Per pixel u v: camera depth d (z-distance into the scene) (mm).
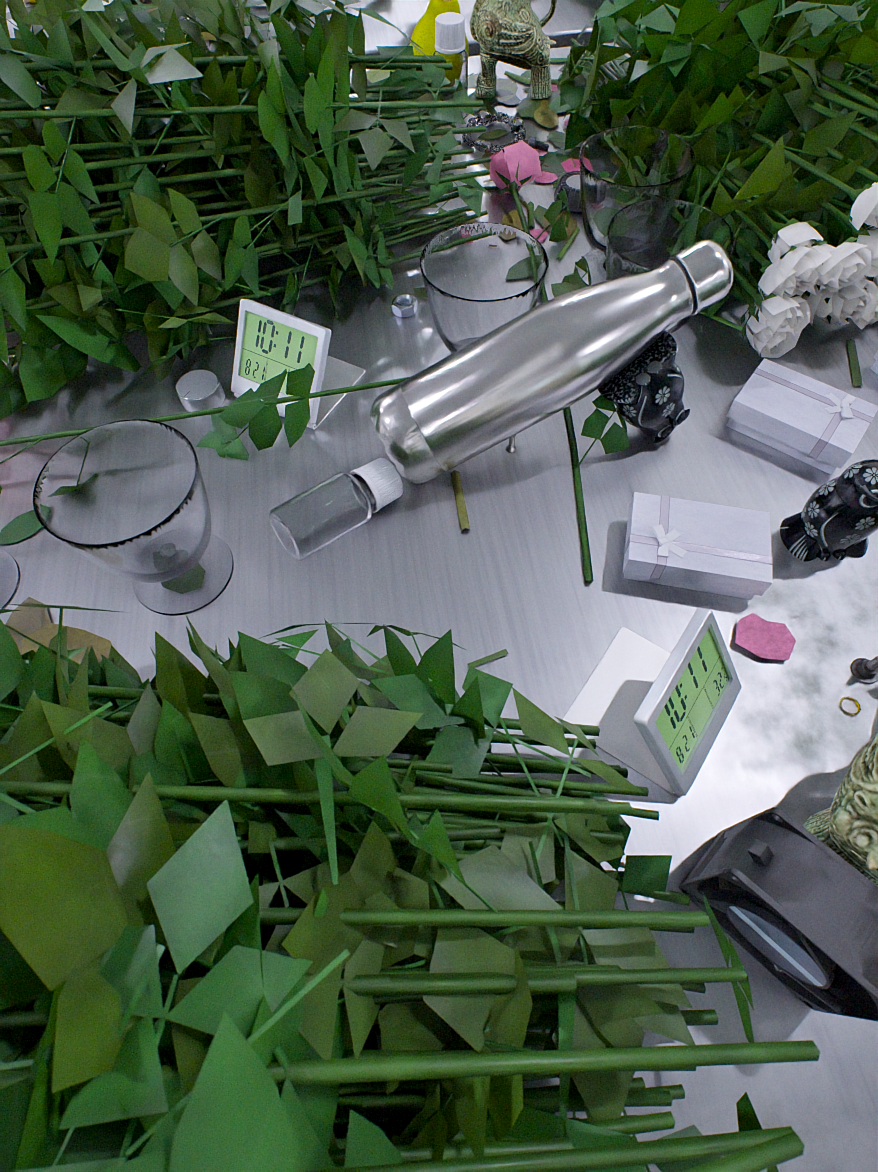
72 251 532
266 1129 156
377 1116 258
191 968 220
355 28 560
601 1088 249
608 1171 222
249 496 482
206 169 601
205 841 210
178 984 202
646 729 325
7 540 465
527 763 360
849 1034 312
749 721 389
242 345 508
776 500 471
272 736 268
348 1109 243
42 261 508
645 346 428
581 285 530
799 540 442
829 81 534
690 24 540
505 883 261
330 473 492
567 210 615
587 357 413
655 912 251
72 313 542
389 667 401
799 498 472
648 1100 255
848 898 269
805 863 279
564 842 326
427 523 467
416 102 556
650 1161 203
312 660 415
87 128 557
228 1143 148
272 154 590
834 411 474
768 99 521
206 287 552
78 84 589
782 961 302
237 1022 190
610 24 607
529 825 300
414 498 478
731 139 570
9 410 523
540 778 375
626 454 496
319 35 513
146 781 216
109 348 528
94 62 499
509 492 479
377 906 243
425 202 615
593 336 409
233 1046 153
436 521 468
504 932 255
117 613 435
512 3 691
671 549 418
